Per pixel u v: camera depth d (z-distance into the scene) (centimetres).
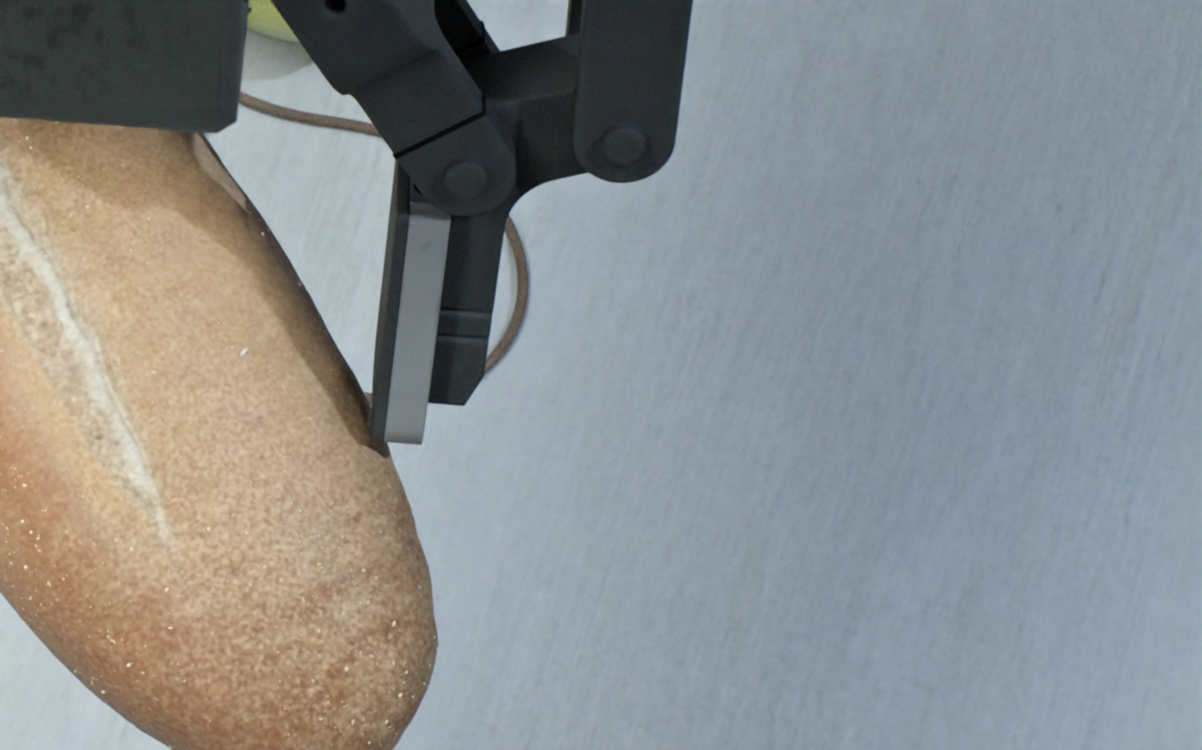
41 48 20.9
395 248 32.3
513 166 31.3
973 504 66.9
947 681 65.6
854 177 69.7
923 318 68.5
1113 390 67.8
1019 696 65.4
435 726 65.5
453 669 66.0
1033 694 65.4
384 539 34.1
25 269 34.1
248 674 33.5
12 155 34.5
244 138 70.5
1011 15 71.1
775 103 70.4
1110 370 67.9
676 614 66.2
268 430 33.7
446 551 66.9
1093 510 66.8
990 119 70.2
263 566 33.4
